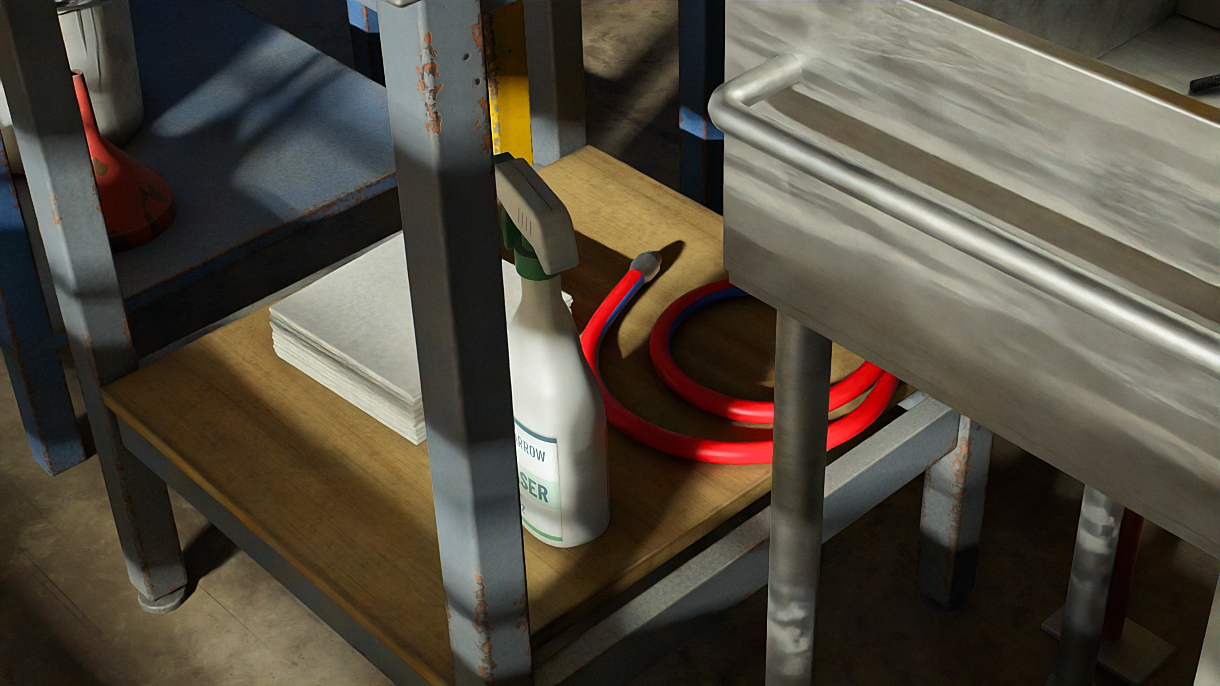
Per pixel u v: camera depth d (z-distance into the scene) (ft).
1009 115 2.632
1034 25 3.635
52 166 4.563
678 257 5.368
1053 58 2.530
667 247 5.411
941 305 2.909
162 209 6.187
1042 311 2.751
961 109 2.696
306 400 4.884
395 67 3.097
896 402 4.881
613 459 4.659
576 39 5.654
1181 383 2.610
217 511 4.764
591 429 4.206
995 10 3.514
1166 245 2.523
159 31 7.361
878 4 2.729
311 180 6.435
